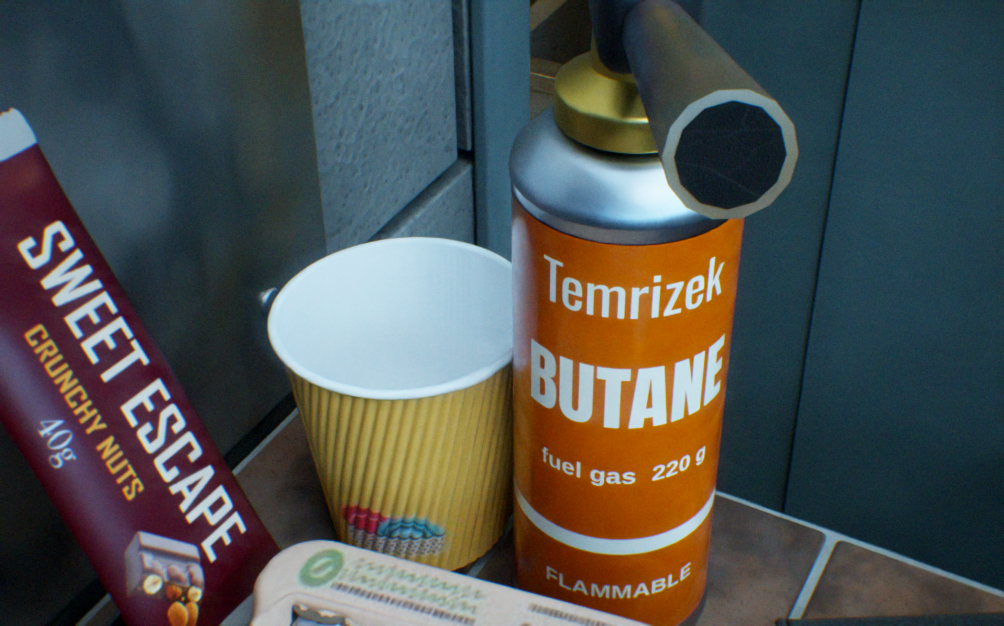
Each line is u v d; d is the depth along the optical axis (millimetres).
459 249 503
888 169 618
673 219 369
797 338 692
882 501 719
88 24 422
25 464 451
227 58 484
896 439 694
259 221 527
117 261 462
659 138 246
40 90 412
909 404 679
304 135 538
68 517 390
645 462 419
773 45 614
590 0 357
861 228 640
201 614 415
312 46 549
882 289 652
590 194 370
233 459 578
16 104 405
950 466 688
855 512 732
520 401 431
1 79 398
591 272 380
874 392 685
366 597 403
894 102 600
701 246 379
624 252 374
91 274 403
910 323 655
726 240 386
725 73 248
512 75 687
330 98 570
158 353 417
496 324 506
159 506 405
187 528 412
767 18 609
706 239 379
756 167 240
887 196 625
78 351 395
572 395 408
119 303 408
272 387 568
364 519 484
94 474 392
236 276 524
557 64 2005
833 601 494
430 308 518
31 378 383
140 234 468
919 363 664
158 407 411
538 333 404
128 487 399
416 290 515
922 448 690
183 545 410
